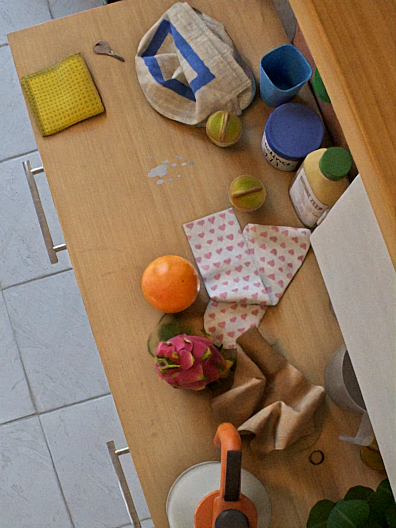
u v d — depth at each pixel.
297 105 1.186
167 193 1.230
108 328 1.182
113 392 1.161
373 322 0.676
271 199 1.229
